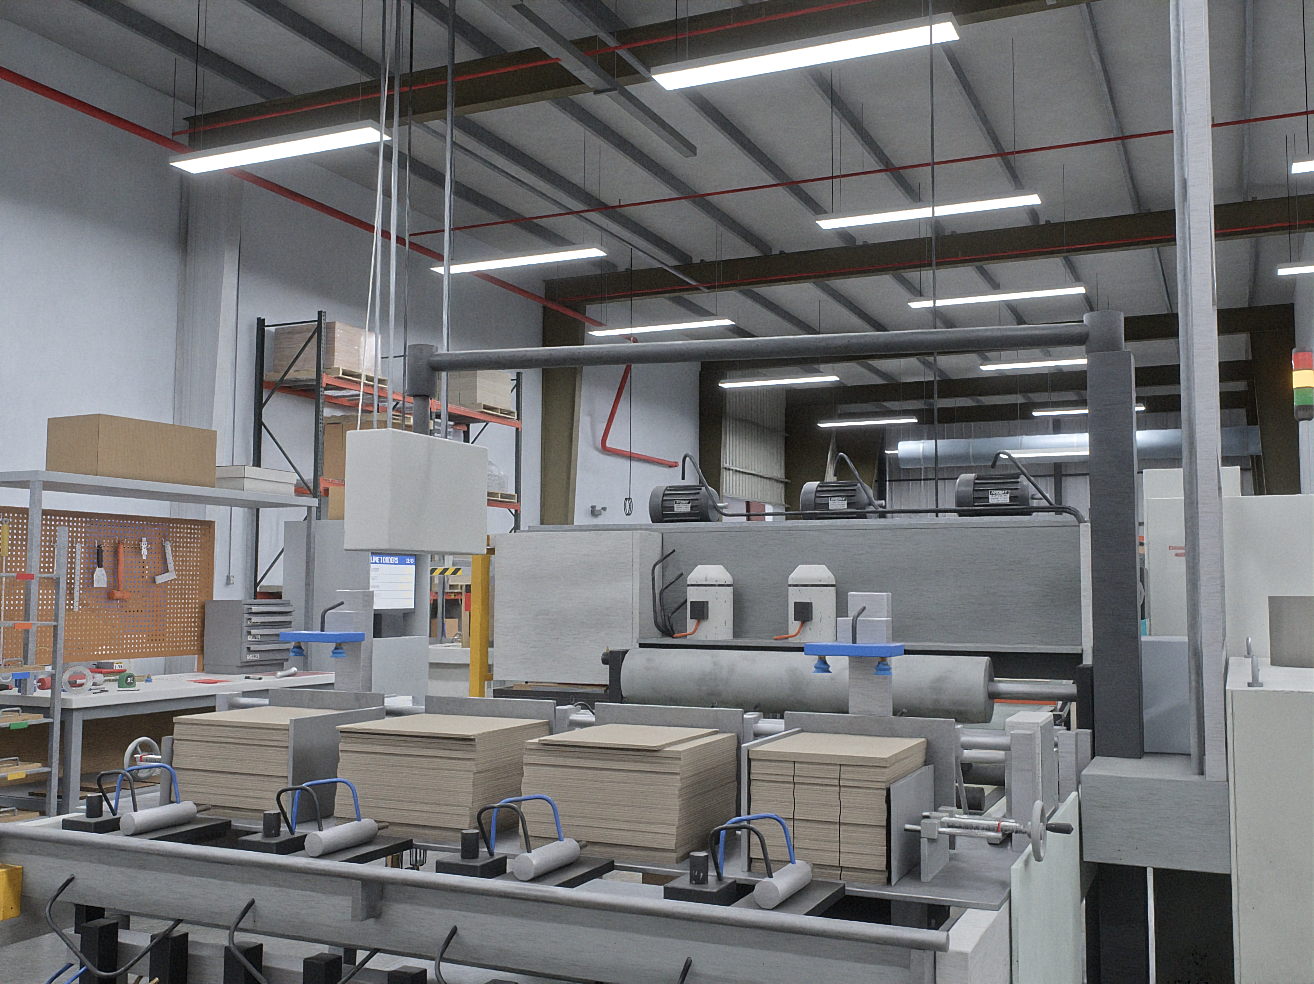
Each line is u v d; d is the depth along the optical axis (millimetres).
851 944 1833
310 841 2273
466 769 2464
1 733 5755
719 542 4227
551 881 2087
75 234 13845
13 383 13087
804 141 16588
